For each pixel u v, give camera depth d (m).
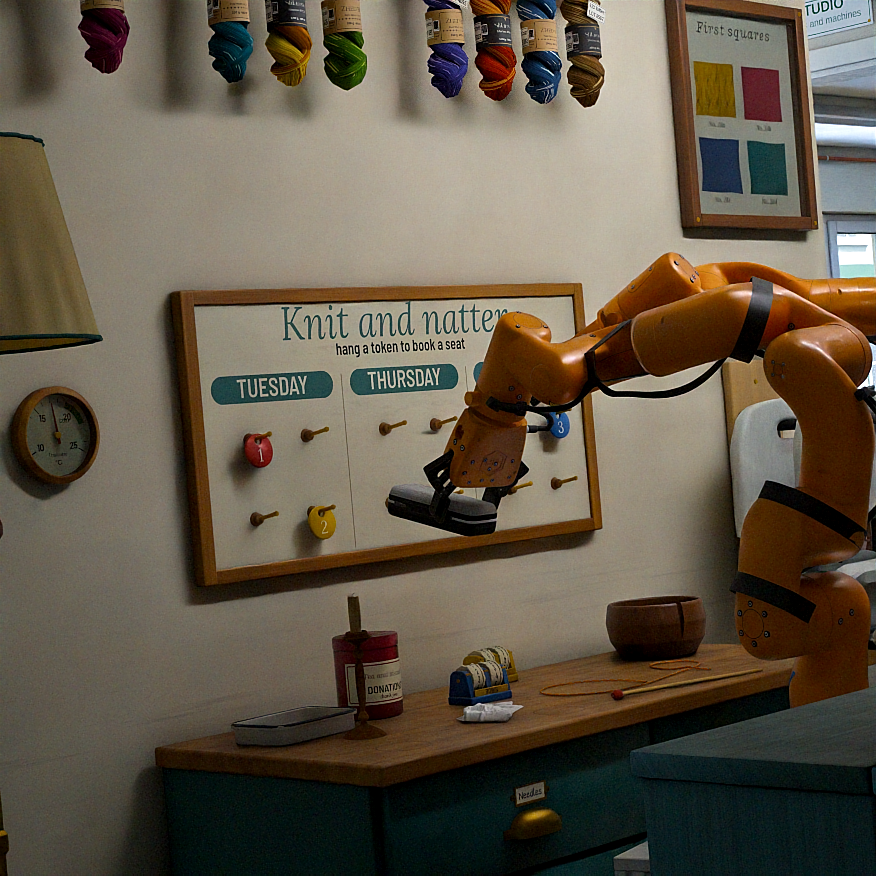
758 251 3.981
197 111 3.047
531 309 3.498
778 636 2.433
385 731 2.871
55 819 2.812
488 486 2.832
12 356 2.803
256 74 3.129
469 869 2.707
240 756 2.774
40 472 2.800
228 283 3.070
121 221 2.941
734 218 3.885
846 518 2.446
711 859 1.333
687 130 3.801
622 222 3.705
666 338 2.568
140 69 2.979
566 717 2.858
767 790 1.298
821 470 2.458
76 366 2.875
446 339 3.354
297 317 3.135
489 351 2.747
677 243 3.811
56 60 2.879
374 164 3.290
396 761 2.605
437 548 3.308
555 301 3.541
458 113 3.428
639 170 3.746
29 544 2.806
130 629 2.914
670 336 2.564
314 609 3.153
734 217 3.885
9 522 2.786
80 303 2.490
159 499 2.961
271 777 2.749
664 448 3.753
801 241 4.081
